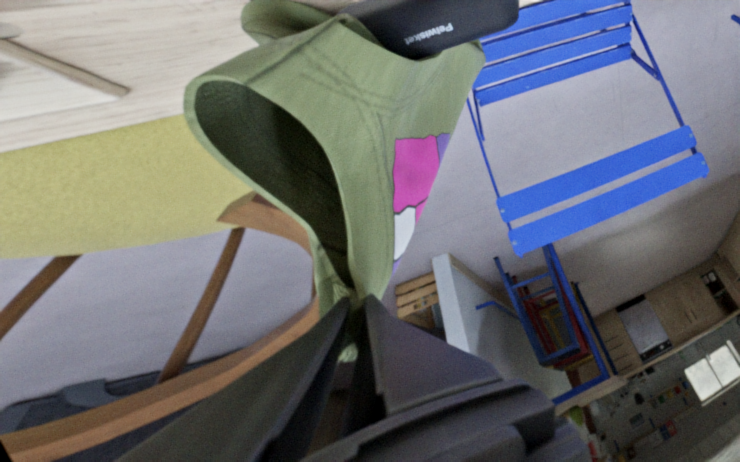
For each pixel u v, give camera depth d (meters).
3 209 0.484
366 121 0.122
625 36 0.853
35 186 0.479
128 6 0.206
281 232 0.453
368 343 0.075
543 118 1.561
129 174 0.512
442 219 1.677
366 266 0.110
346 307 0.092
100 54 0.216
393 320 0.085
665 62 1.703
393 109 0.136
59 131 0.234
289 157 0.126
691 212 3.284
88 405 1.272
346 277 0.108
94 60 0.217
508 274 2.401
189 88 0.094
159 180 0.535
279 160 0.120
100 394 1.294
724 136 2.531
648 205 2.703
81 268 0.991
